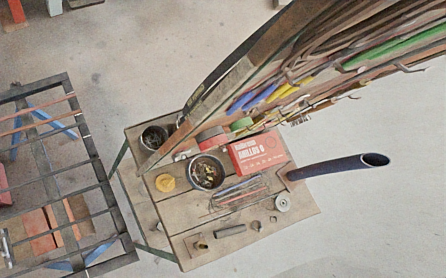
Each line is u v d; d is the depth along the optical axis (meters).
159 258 1.760
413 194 1.836
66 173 1.896
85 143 1.122
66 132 1.739
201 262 0.904
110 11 2.201
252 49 0.312
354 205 1.817
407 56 0.529
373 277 1.721
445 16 0.383
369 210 1.811
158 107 2.001
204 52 2.104
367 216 1.802
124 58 2.098
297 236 1.772
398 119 1.954
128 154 1.922
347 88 0.633
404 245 1.766
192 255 0.899
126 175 1.461
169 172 0.975
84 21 2.181
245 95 0.407
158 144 0.980
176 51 2.107
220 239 0.920
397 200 1.827
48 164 1.142
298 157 1.900
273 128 1.009
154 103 2.008
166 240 1.382
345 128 1.946
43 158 1.148
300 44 0.247
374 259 1.744
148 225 1.400
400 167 1.876
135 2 2.221
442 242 1.776
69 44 2.133
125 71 2.072
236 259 1.748
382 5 0.287
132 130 1.014
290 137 1.936
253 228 0.925
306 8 0.243
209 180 0.956
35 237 1.025
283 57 0.319
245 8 2.208
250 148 0.957
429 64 2.037
